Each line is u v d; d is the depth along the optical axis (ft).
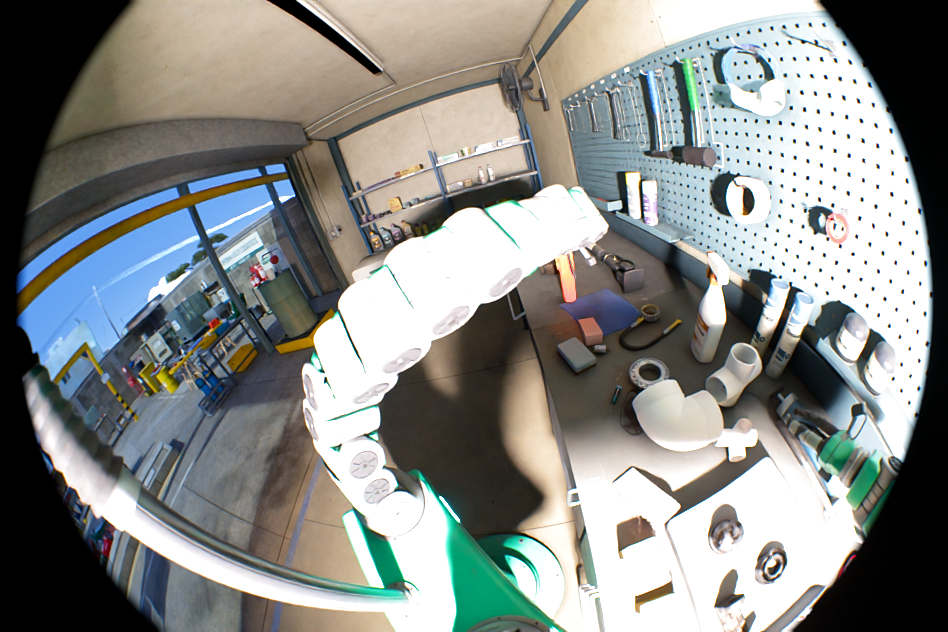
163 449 5.301
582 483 1.363
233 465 5.182
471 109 8.103
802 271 0.965
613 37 2.074
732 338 1.754
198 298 16.647
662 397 1.323
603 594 0.713
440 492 4.081
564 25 2.857
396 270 0.911
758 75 0.666
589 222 1.113
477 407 5.669
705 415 1.091
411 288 0.864
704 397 1.180
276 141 4.453
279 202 13.644
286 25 1.614
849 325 0.453
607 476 1.340
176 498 3.629
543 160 7.985
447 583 1.040
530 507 3.457
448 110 8.105
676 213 2.545
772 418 1.008
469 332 8.263
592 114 3.597
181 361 9.567
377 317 0.885
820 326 0.816
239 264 16.384
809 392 0.899
